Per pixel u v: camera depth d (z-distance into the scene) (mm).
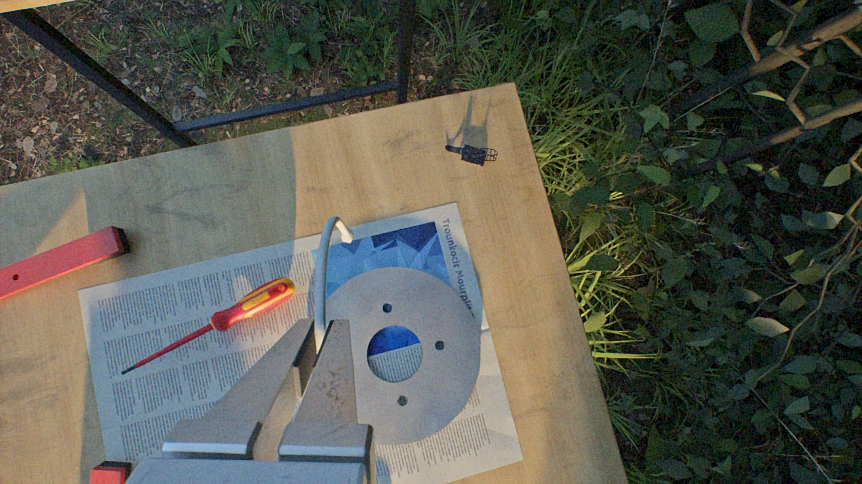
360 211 518
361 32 1342
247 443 128
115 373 472
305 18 1325
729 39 1153
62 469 456
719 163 784
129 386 472
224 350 485
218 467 117
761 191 1372
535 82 1250
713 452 1170
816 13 1054
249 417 142
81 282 480
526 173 542
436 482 488
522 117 551
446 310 504
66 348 471
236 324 489
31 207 485
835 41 1007
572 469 503
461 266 520
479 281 520
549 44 1212
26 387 463
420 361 502
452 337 501
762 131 818
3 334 467
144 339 479
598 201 1005
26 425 458
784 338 900
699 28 790
